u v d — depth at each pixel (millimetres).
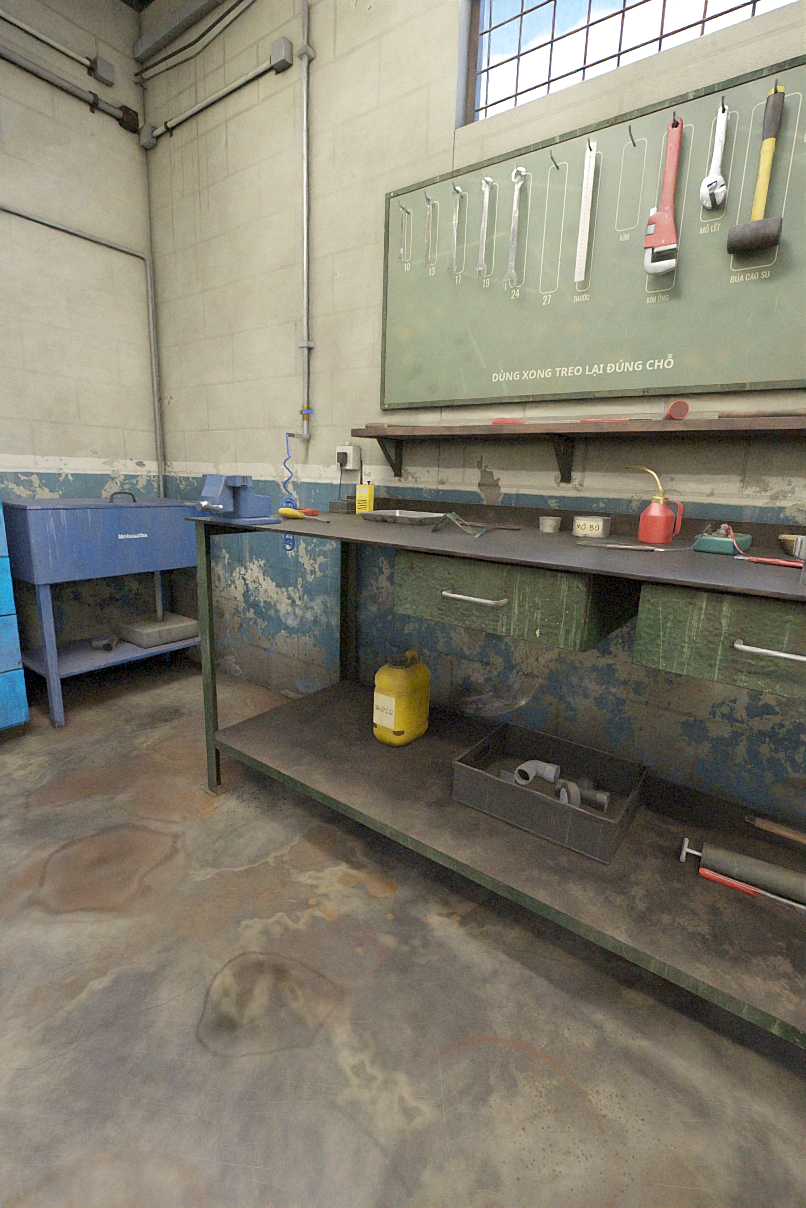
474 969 1150
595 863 1194
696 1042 1011
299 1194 774
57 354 2349
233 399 2416
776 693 783
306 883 1376
